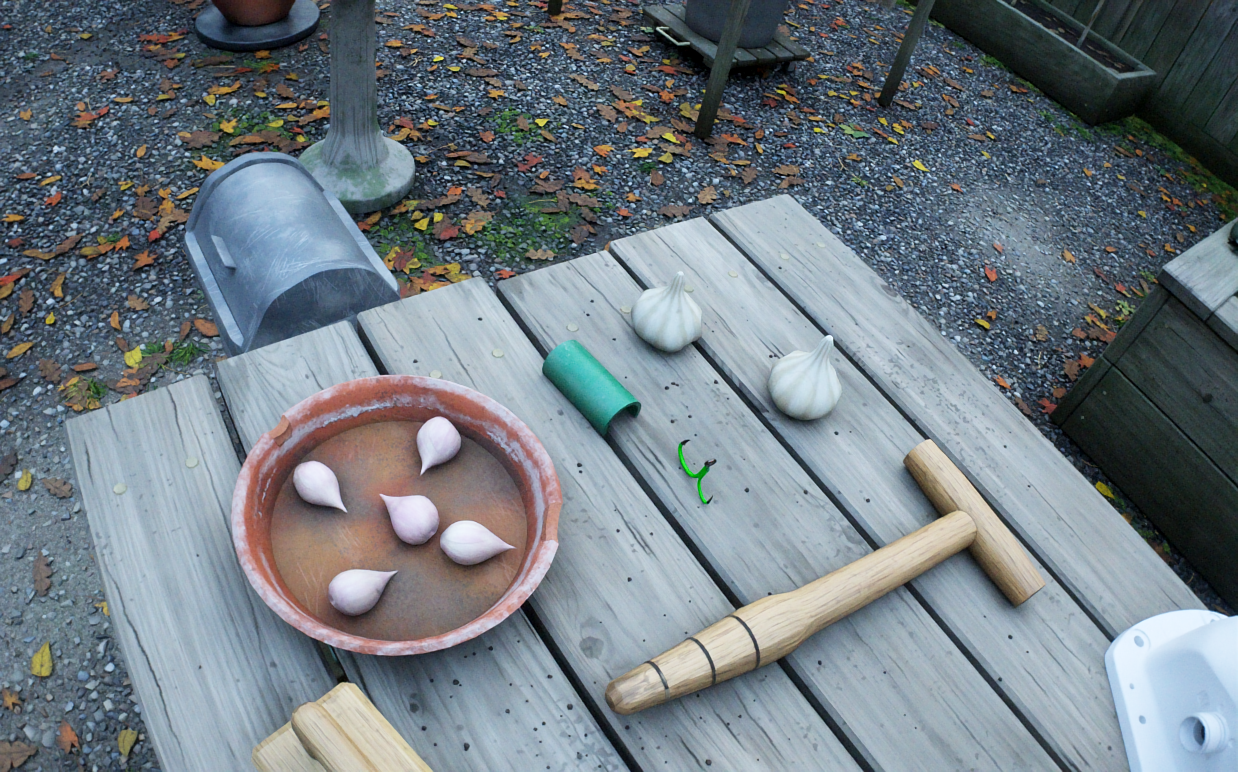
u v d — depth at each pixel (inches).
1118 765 15.39
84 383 53.38
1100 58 126.63
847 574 16.56
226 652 13.85
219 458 16.63
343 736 10.42
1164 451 61.80
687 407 20.28
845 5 136.93
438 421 17.28
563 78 95.88
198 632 13.96
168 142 74.38
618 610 16.21
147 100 78.94
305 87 85.43
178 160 72.83
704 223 25.65
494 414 17.62
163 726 12.61
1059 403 69.87
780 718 15.19
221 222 42.20
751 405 21.05
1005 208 96.78
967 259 86.80
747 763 14.44
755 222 26.25
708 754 14.45
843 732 15.31
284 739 11.58
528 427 17.49
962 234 90.09
